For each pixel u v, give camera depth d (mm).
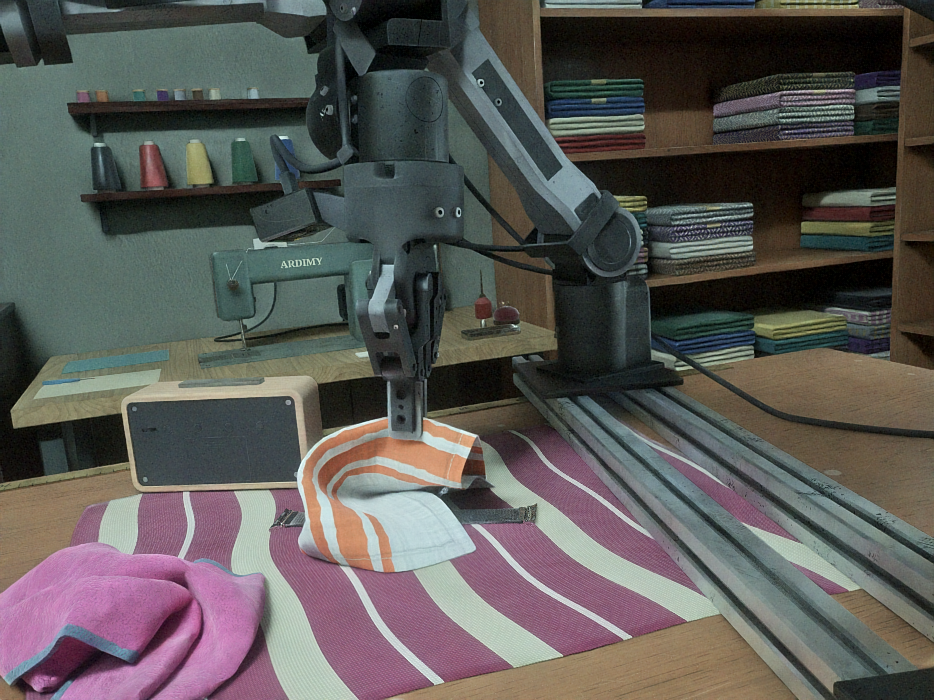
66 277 1968
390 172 494
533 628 395
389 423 523
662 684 347
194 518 566
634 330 751
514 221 2174
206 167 1954
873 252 2419
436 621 408
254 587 425
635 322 750
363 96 485
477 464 536
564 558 467
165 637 391
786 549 460
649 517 487
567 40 2281
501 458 645
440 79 486
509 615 409
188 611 398
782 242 2687
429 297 500
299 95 2089
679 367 2253
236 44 2018
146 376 1656
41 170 1914
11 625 378
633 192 2462
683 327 2229
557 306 746
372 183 475
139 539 537
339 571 470
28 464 1855
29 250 1932
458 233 497
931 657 355
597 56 2350
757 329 2420
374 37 480
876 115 2353
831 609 340
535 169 683
